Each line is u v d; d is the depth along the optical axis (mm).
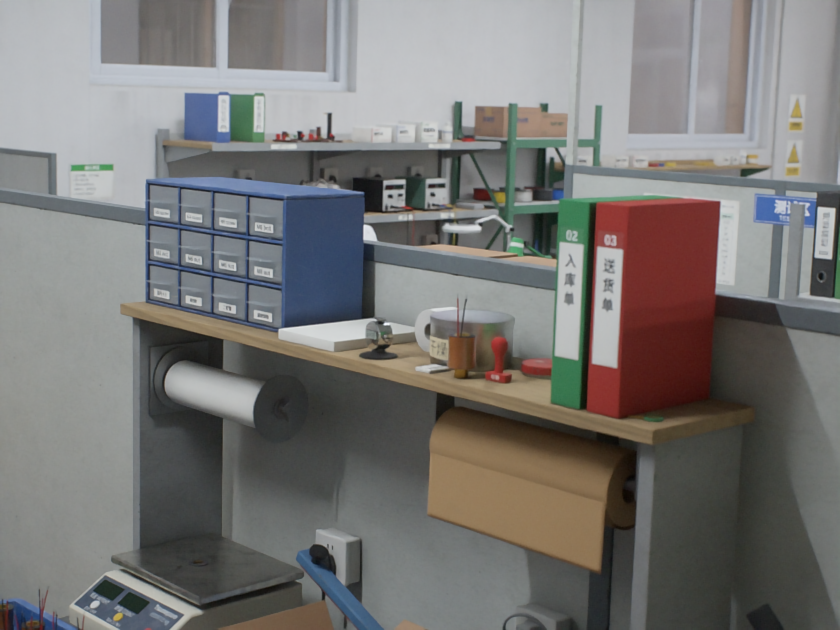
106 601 2554
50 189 5324
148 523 2705
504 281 2244
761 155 9605
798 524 1892
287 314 2356
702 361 1920
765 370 1909
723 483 1892
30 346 3408
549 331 2187
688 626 1880
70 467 3315
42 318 3353
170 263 2606
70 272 3240
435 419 2164
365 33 7112
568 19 8118
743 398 1939
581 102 8288
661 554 1817
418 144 6838
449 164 7627
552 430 2022
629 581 2113
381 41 7190
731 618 1984
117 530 3183
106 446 3188
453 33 7521
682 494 1831
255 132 6277
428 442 2409
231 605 2492
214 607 2471
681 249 1853
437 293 2362
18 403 3477
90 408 3225
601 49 8346
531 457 1987
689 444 1827
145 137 6329
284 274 2342
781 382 1893
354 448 2553
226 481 2856
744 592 1964
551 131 7677
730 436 1888
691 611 1880
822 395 1849
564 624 2190
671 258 1840
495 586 2320
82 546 3305
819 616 1880
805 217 4788
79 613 2562
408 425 2442
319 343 2234
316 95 6952
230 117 6367
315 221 2370
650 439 1758
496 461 2031
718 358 1963
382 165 7247
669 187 5194
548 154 8152
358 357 2173
